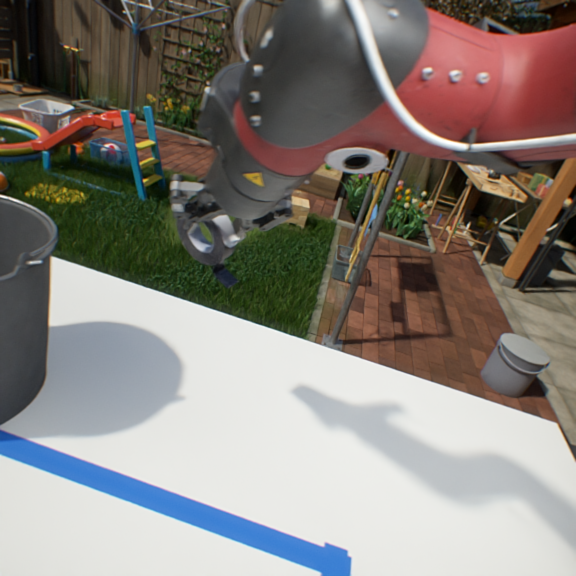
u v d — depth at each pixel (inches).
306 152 11.26
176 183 16.61
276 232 143.22
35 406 26.46
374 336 104.80
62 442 24.83
